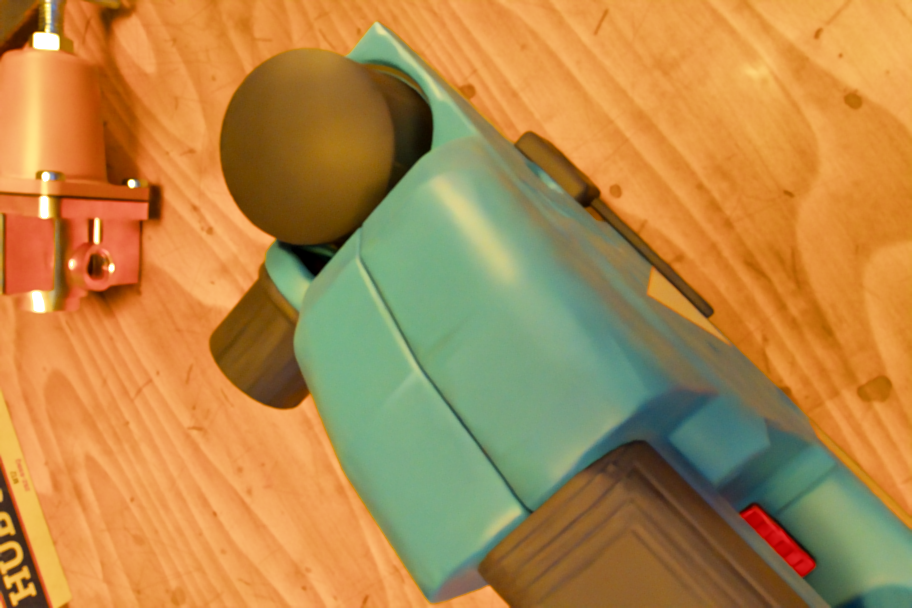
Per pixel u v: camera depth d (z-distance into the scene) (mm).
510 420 141
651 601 132
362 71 203
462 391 146
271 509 336
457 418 147
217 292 334
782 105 261
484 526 140
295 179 205
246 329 226
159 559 357
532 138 245
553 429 137
